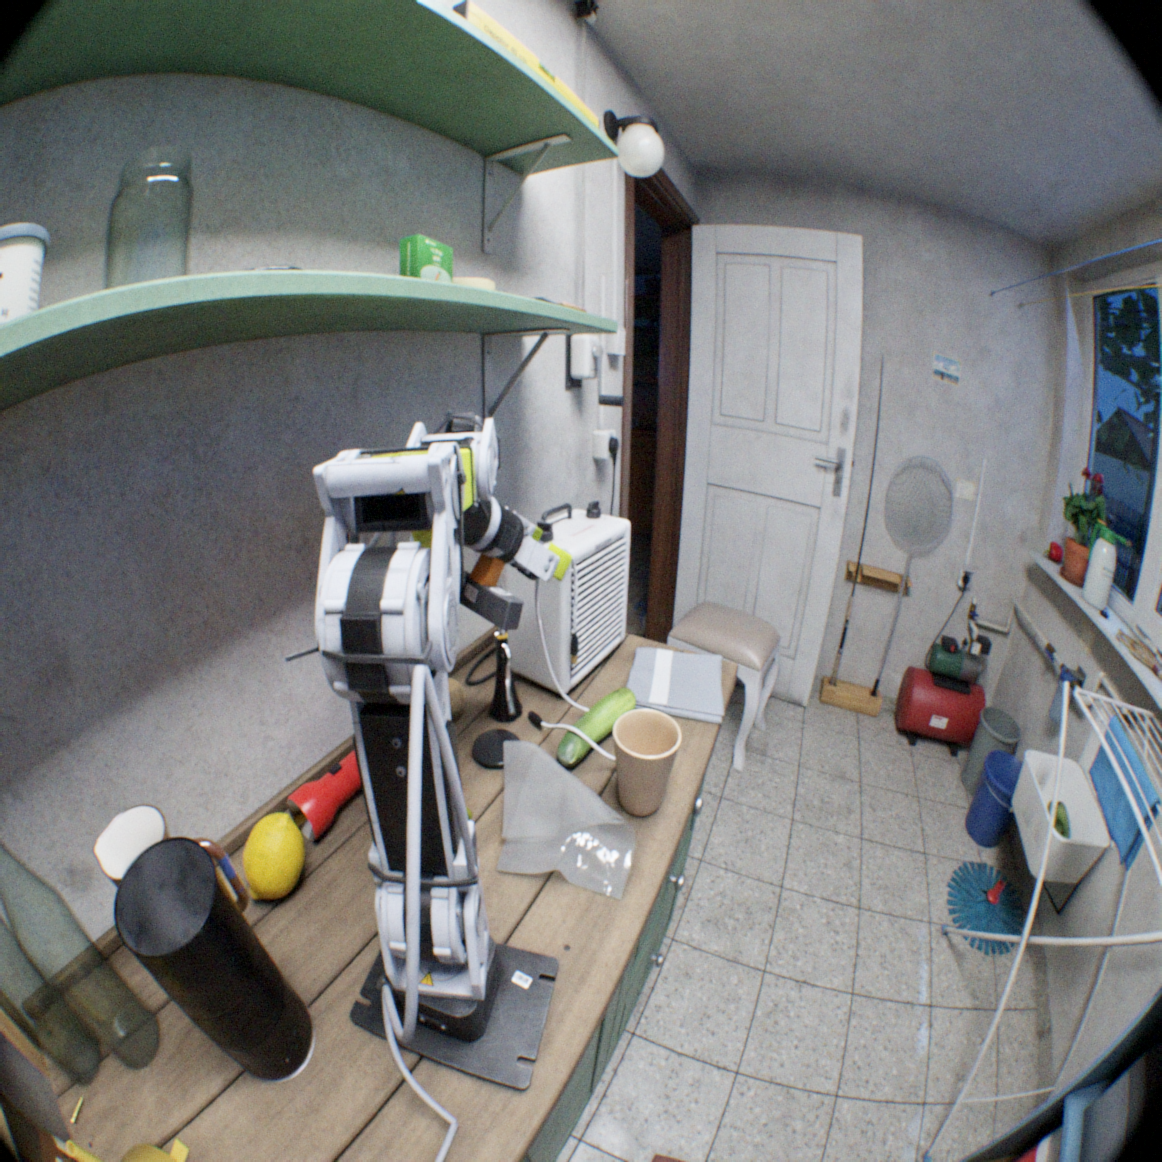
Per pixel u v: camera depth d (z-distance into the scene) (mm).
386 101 412
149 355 280
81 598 273
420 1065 293
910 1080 625
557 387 1016
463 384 745
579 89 815
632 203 1158
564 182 864
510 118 511
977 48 300
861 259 1382
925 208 1240
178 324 225
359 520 264
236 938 227
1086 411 969
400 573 232
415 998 173
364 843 507
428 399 682
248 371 411
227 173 299
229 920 226
